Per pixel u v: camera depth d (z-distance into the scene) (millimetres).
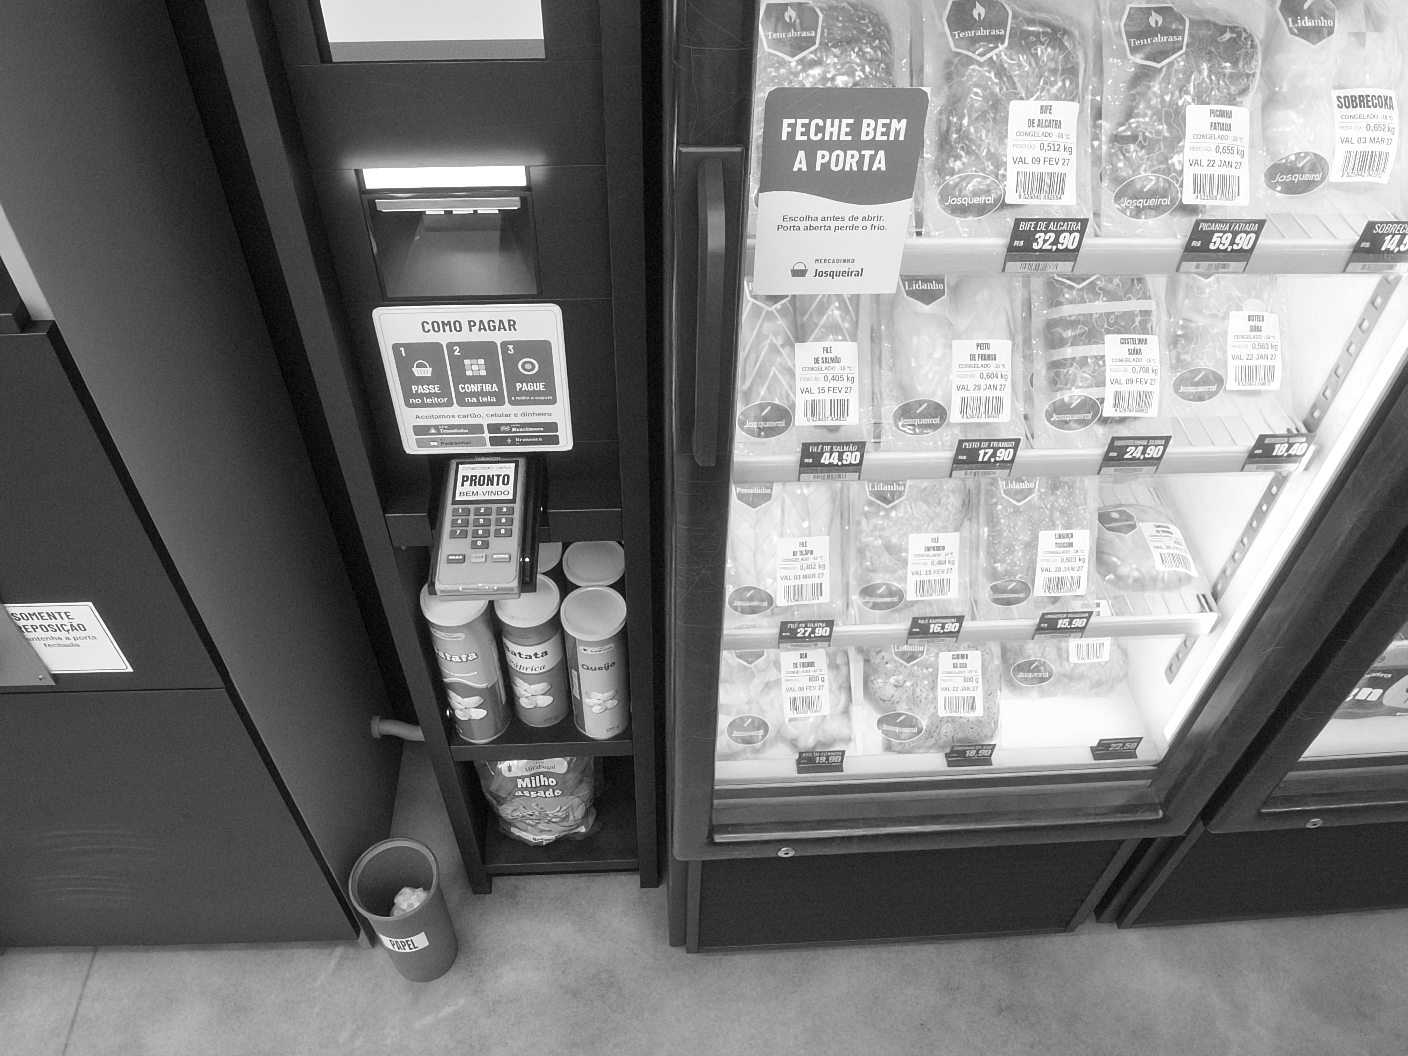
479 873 1646
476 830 1578
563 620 1246
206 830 1305
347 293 930
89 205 832
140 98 921
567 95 813
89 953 1613
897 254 700
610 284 939
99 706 1105
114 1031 1534
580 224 895
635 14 728
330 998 1580
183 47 1010
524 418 1039
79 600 982
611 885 1717
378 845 1485
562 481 1108
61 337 788
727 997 1597
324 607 1442
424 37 779
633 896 1705
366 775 1631
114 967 1600
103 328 853
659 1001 1590
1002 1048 1550
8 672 1049
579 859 1641
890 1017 1580
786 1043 1551
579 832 1638
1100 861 1463
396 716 1847
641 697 1323
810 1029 1566
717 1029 1564
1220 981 1621
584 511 1081
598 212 887
